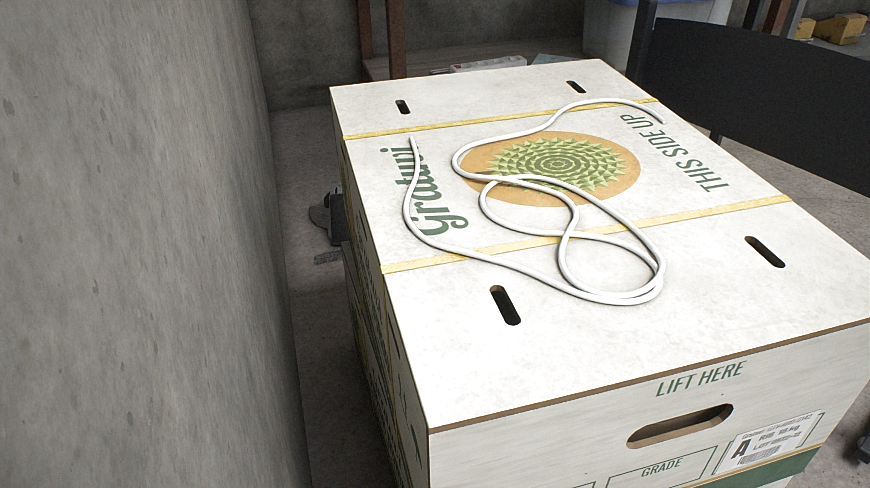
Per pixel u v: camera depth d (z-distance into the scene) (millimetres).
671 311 461
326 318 1228
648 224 556
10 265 133
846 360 489
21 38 158
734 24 2383
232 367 408
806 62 839
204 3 627
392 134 710
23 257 140
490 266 508
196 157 416
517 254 521
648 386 420
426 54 1999
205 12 623
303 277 1334
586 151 673
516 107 771
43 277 149
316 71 2012
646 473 513
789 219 562
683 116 1045
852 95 805
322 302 1267
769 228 551
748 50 902
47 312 147
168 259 284
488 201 590
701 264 508
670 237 540
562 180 622
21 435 124
